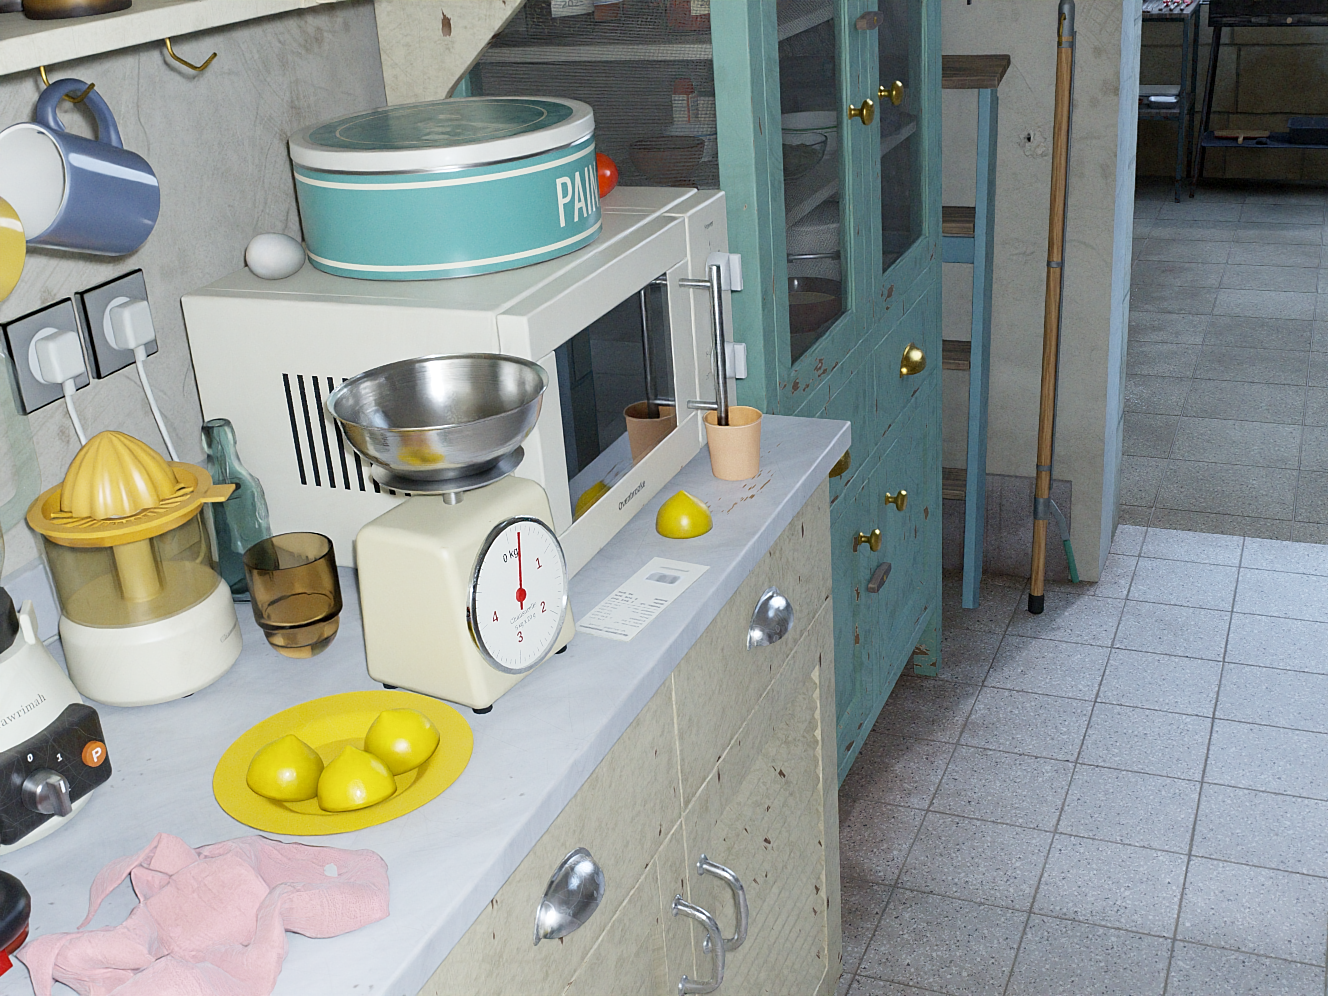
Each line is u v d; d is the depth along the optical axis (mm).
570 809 1195
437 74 1727
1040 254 2991
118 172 1034
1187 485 3630
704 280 1529
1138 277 5224
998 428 3167
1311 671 2830
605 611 1345
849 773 2638
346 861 1036
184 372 1531
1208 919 2226
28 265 1330
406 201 1339
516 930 1128
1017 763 2629
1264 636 2959
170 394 1515
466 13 1684
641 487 1503
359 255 1375
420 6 1702
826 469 1659
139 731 1214
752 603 1549
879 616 2462
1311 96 6231
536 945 1156
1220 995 2082
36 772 1045
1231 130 6325
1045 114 2883
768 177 1790
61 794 1038
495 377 1246
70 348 1337
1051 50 2833
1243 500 3532
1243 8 5871
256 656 1316
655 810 1360
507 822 1069
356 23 1739
